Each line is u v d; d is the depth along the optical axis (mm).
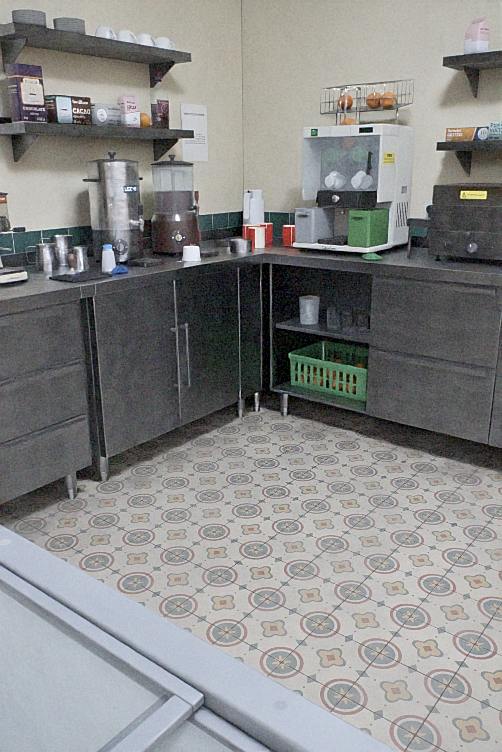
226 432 3406
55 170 3030
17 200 2907
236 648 1884
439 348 2878
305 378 3535
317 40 3553
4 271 2541
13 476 2409
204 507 2662
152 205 3536
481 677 1768
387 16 3287
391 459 3075
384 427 3448
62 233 3119
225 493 2774
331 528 2499
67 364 2508
